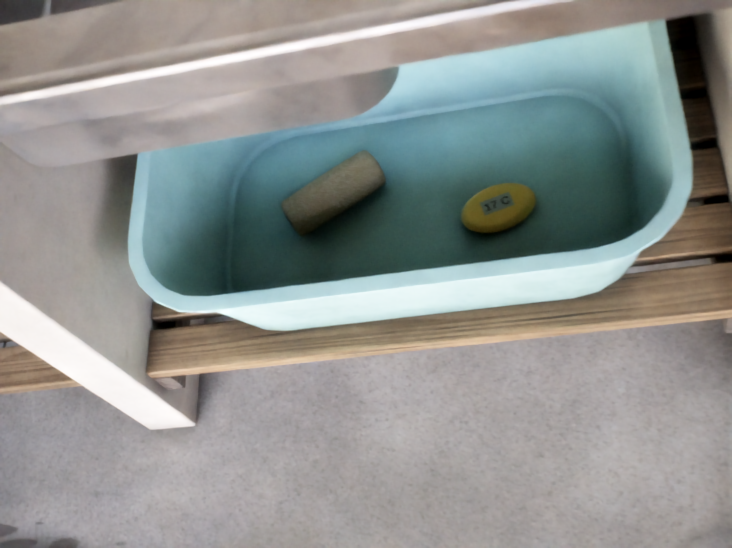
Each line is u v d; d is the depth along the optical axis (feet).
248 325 4.462
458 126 4.626
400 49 2.134
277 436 4.842
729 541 4.077
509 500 4.397
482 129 4.581
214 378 5.086
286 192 4.722
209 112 2.789
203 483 4.835
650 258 4.090
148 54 2.234
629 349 4.562
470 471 4.504
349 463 4.678
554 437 4.470
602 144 4.373
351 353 4.277
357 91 2.724
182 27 2.246
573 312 4.068
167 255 4.165
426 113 4.706
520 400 4.592
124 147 2.958
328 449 4.739
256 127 2.868
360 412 4.781
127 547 4.790
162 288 3.882
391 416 4.729
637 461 4.323
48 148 2.954
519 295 3.989
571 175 4.344
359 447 4.701
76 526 4.916
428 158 4.590
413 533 4.446
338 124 4.806
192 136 2.907
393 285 3.609
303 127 4.839
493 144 4.528
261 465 4.795
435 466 4.559
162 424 4.957
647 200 3.987
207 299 3.802
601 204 4.240
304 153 4.799
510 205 4.270
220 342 4.461
